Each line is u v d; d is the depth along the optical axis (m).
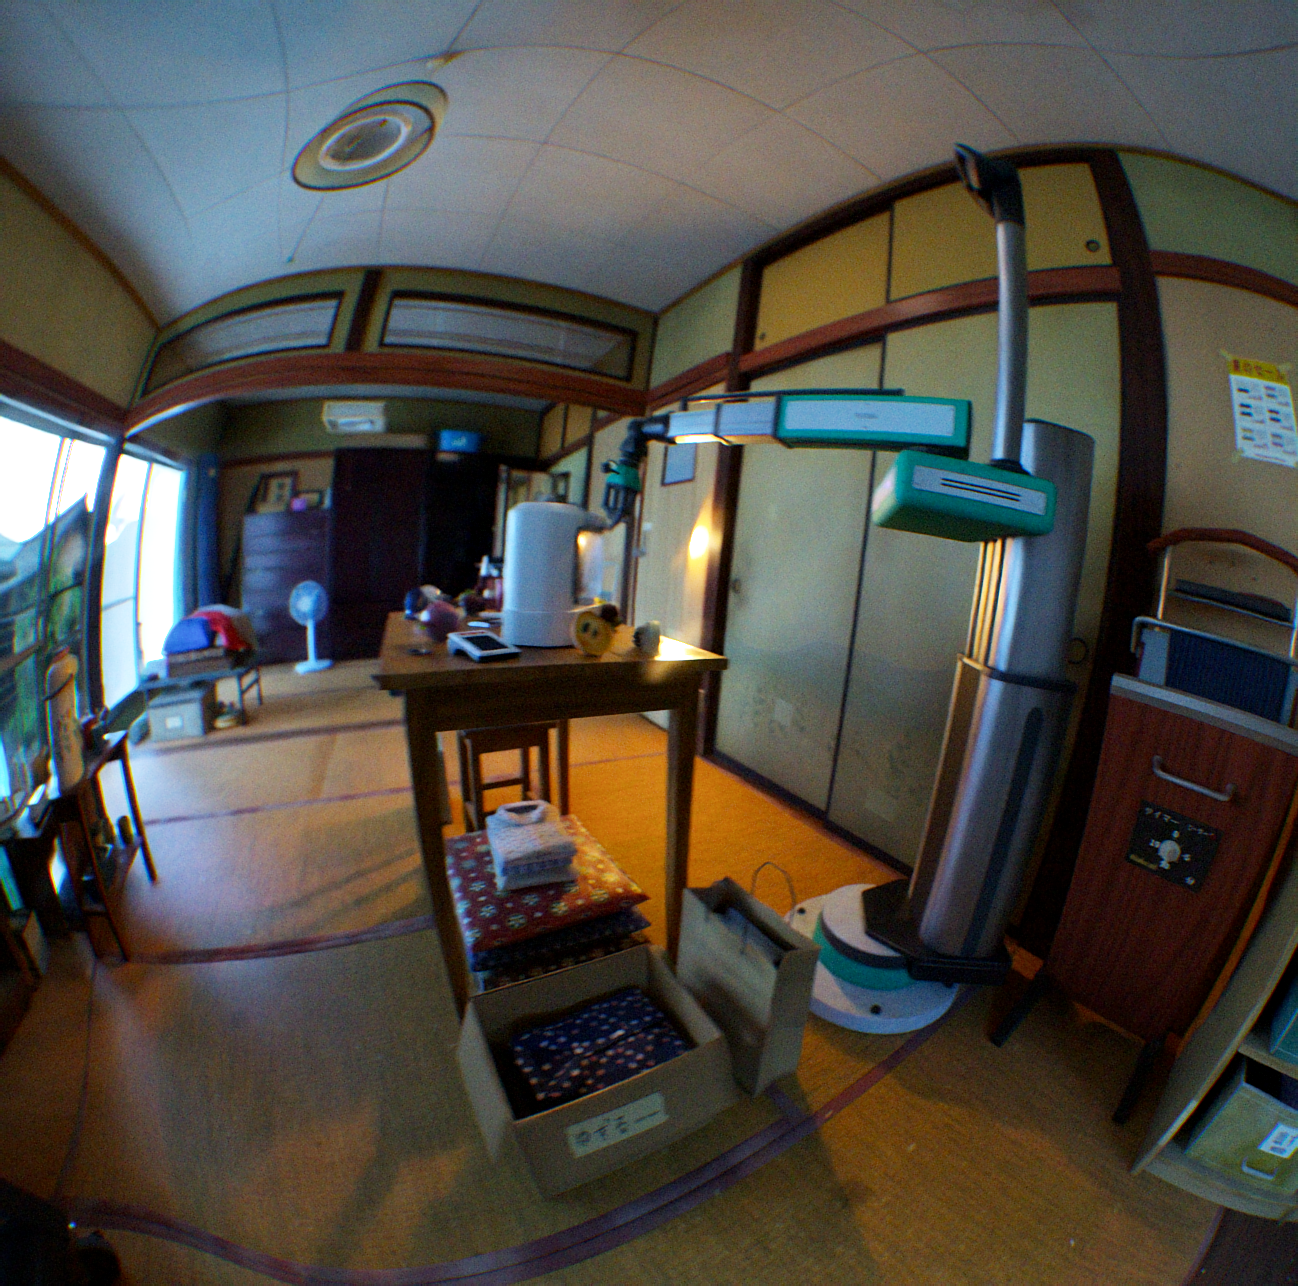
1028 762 0.886
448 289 1.818
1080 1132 0.696
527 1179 0.581
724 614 2.361
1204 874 0.620
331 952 0.901
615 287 2.228
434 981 0.931
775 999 0.754
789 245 1.691
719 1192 0.624
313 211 0.740
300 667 3.142
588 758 2.307
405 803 1.636
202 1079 0.398
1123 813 0.727
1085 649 1.113
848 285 1.546
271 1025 0.641
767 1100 0.809
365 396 3.406
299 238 0.879
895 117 0.845
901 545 1.524
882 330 1.460
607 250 1.843
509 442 4.506
